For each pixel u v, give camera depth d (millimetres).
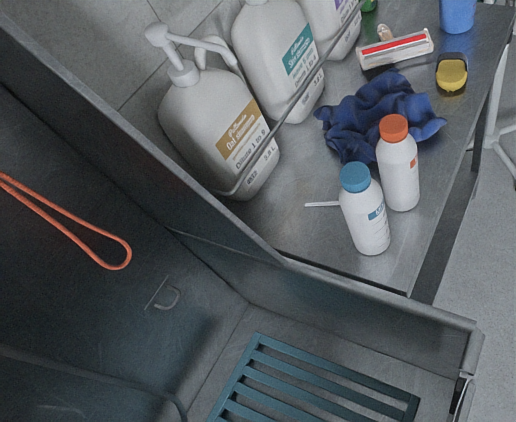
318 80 967
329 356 1089
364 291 696
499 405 1412
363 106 907
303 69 894
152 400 923
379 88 927
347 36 1034
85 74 619
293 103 862
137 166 581
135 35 674
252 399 1054
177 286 897
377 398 1023
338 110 870
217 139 715
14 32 404
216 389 1077
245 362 1075
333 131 873
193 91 675
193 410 1056
